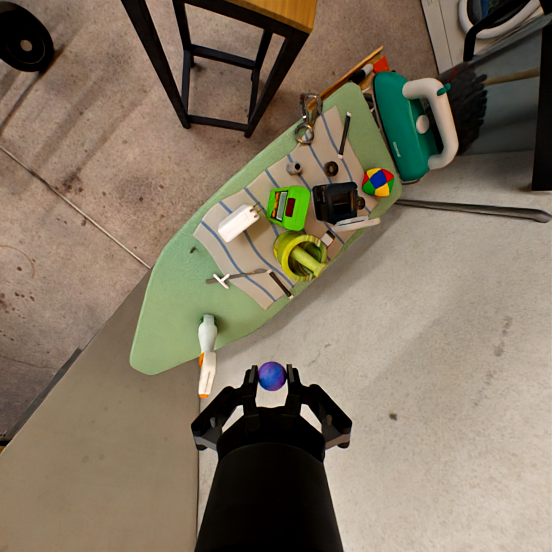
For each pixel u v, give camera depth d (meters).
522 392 0.202
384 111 0.380
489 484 0.173
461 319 0.314
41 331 1.139
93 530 0.240
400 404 0.298
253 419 0.132
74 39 0.654
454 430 0.227
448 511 0.180
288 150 0.376
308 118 0.351
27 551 0.182
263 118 1.035
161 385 0.588
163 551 0.279
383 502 0.223
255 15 0.288
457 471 0.198
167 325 0.461
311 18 0.293
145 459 0.384
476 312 0.302
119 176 0.952
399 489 0.222
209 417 0.142
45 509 0.220
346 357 0.437
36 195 0.852
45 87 0.692
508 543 0.139
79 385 0.389
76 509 0.244
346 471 0.278
